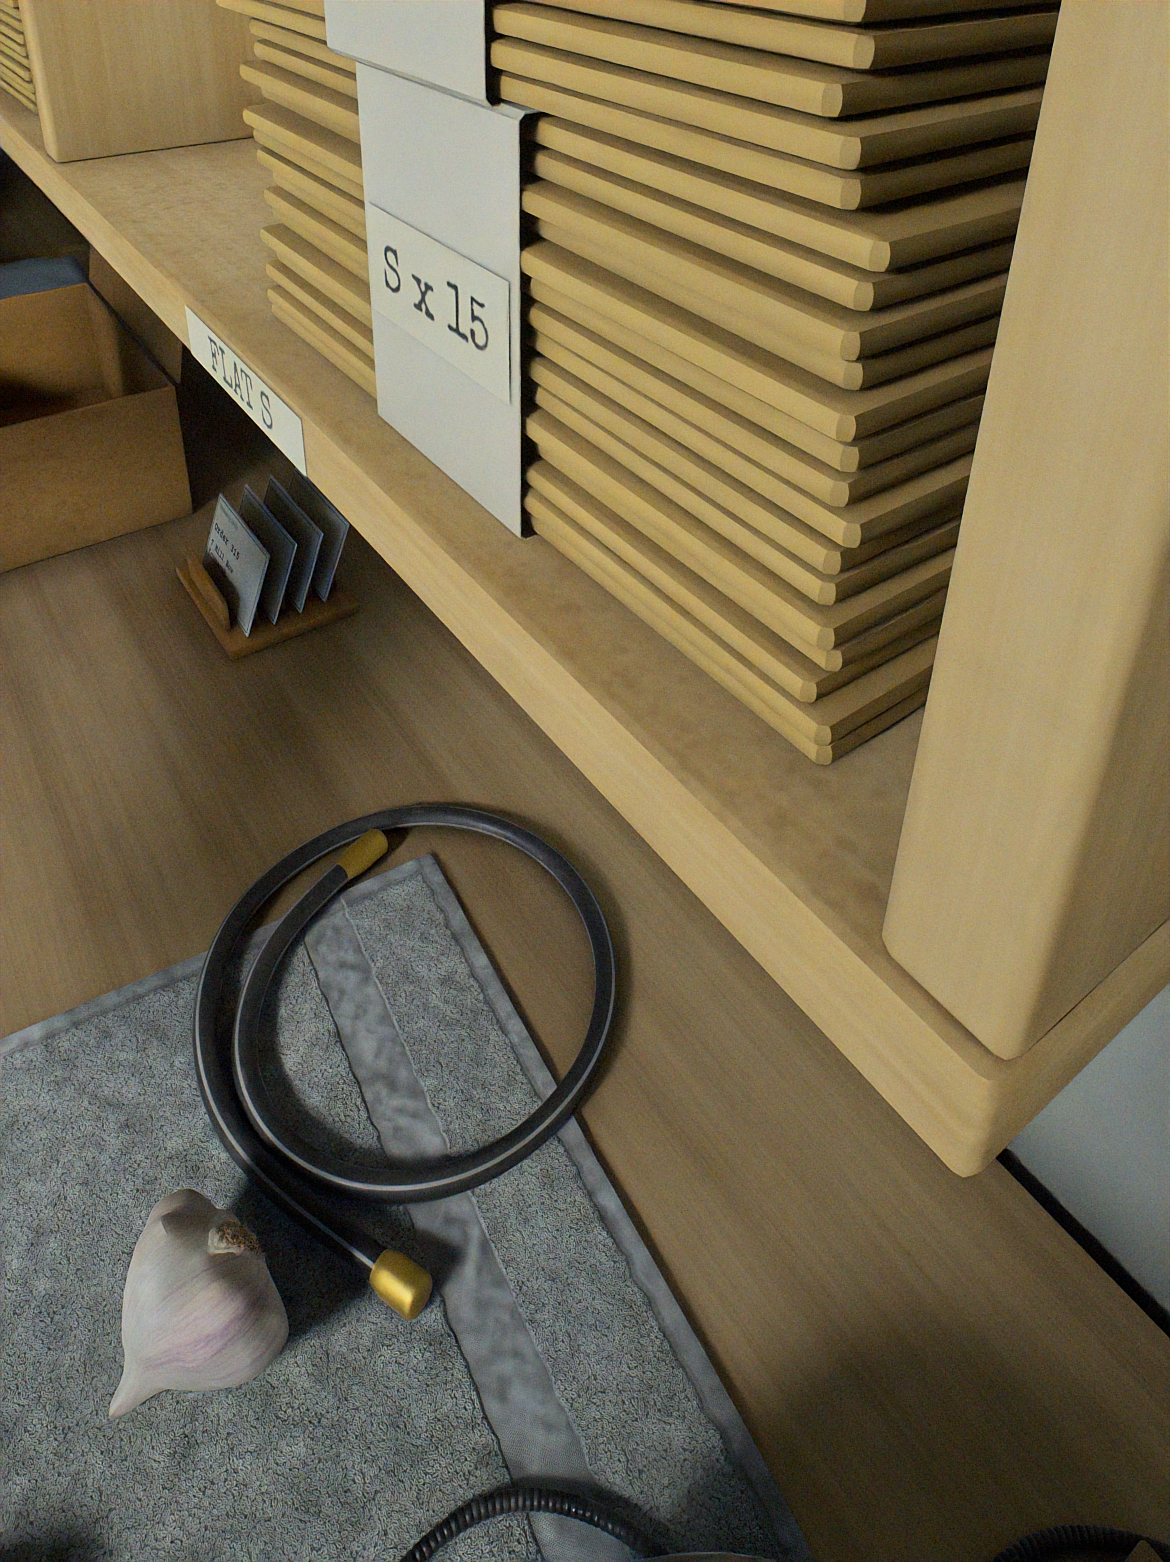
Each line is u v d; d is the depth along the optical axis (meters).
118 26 0.366
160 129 0.385
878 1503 0.396
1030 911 0.094
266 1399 0.416
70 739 0.721
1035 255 0.079
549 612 0.161
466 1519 0.383
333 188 0.213
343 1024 0.548
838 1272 0.460
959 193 0.122
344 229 0.218
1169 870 0.108
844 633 0.126
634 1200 0.483
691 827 0.132
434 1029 0.546
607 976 0.565
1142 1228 0.458
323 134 0.214
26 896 0.614
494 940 0.595
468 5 0.148
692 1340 0.435
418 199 0.178
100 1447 0.403
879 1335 0.441
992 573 0.089
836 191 0.109
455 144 0.164
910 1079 0.109
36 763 0.702
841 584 0.125
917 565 0.135
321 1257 0.458
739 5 0.112
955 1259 0.465
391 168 0.183
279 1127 0.492
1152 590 0.079
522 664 0.160
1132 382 0.075
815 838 0.125
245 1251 0.420
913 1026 0.107
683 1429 0.411
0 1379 0.420
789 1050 0.544
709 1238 0.470
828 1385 0.426
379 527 0.194
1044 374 0.081
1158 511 0.076
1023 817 0.092
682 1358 0.430
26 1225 0.466
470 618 0.171
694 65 0.118
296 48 0.214
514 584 0.166
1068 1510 0.395
